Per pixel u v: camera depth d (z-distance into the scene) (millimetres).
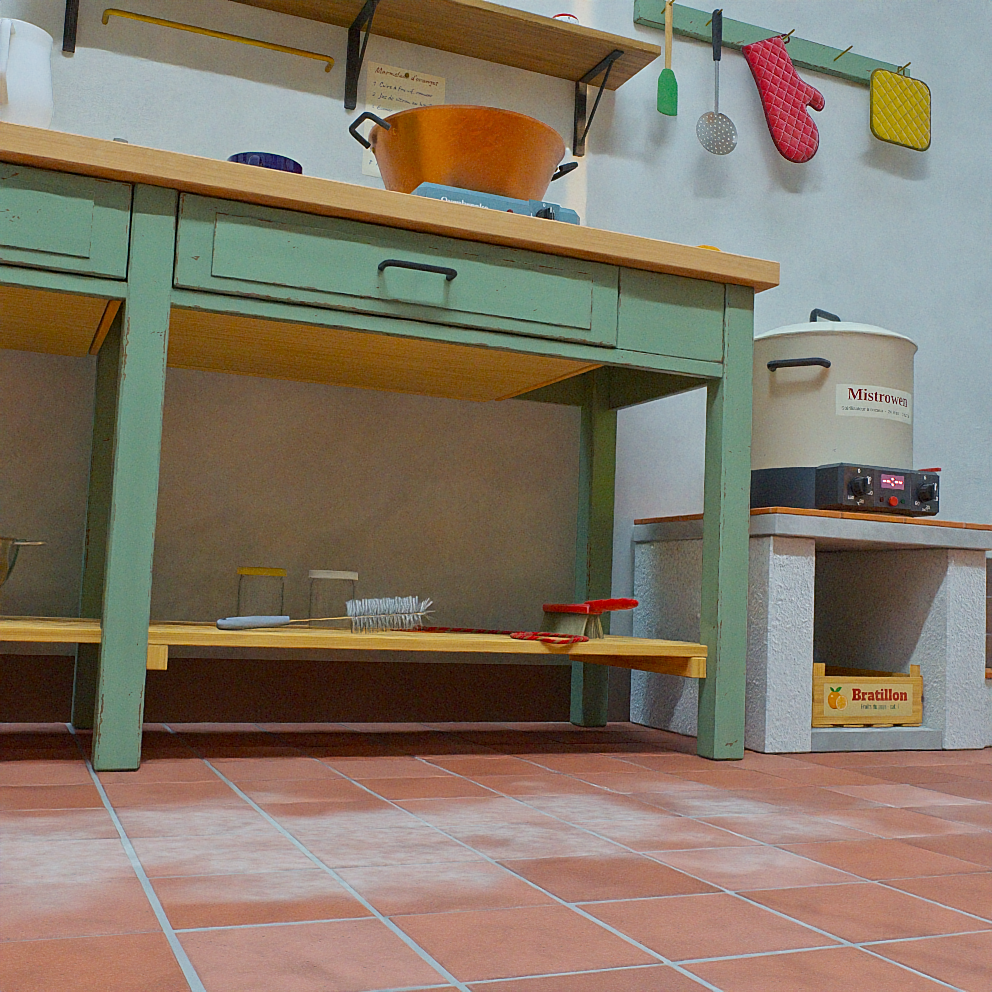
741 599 1982
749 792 1628
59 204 1583
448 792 1522
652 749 2064
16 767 1571
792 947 888
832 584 2560
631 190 2604
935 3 3002
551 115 2535
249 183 1662
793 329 2317
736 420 2000
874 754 2120
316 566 2269
